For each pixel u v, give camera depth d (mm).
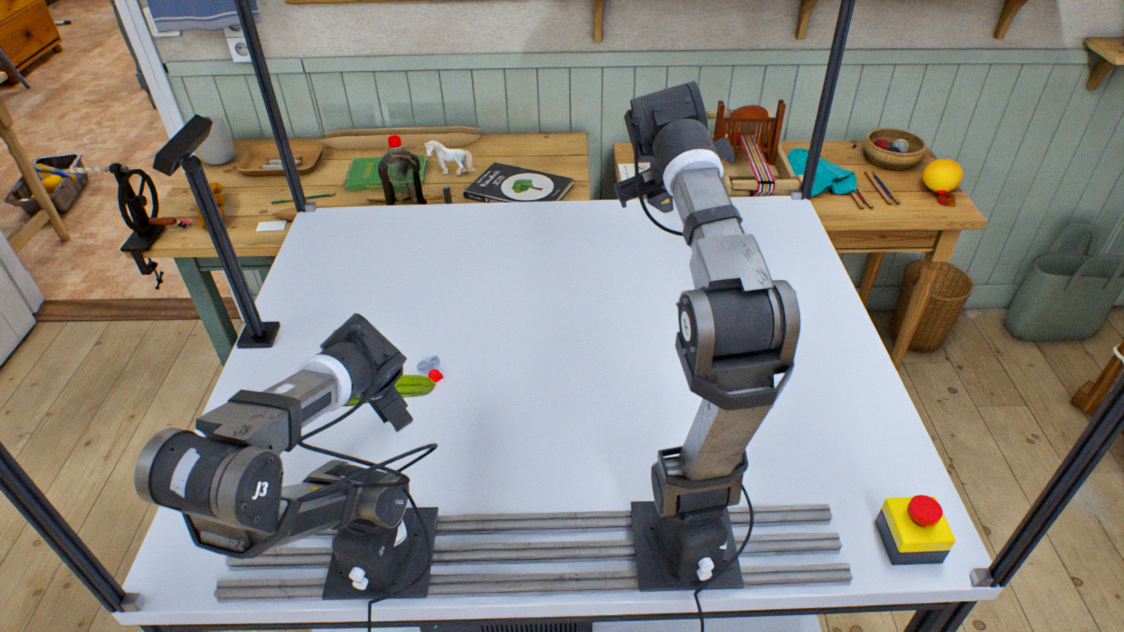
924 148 2022
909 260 2553
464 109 2171
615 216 1547
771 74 2105
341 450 1080
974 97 2151
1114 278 2358
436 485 1030
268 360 1228
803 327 1272
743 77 2110
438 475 1043
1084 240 2502
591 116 2189
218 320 2022
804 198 1584
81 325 2692
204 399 2398
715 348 613
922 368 2461
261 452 558
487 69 2091
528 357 1225
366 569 853
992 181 2342
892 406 1130
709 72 2100
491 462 1059
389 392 921
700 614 845
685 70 2096
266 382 1188
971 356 2502
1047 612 1800
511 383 1180
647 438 1089
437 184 1988
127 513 2063
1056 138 2240
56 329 2677
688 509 827
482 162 2077
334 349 731
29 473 2173
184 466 547
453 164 2071
